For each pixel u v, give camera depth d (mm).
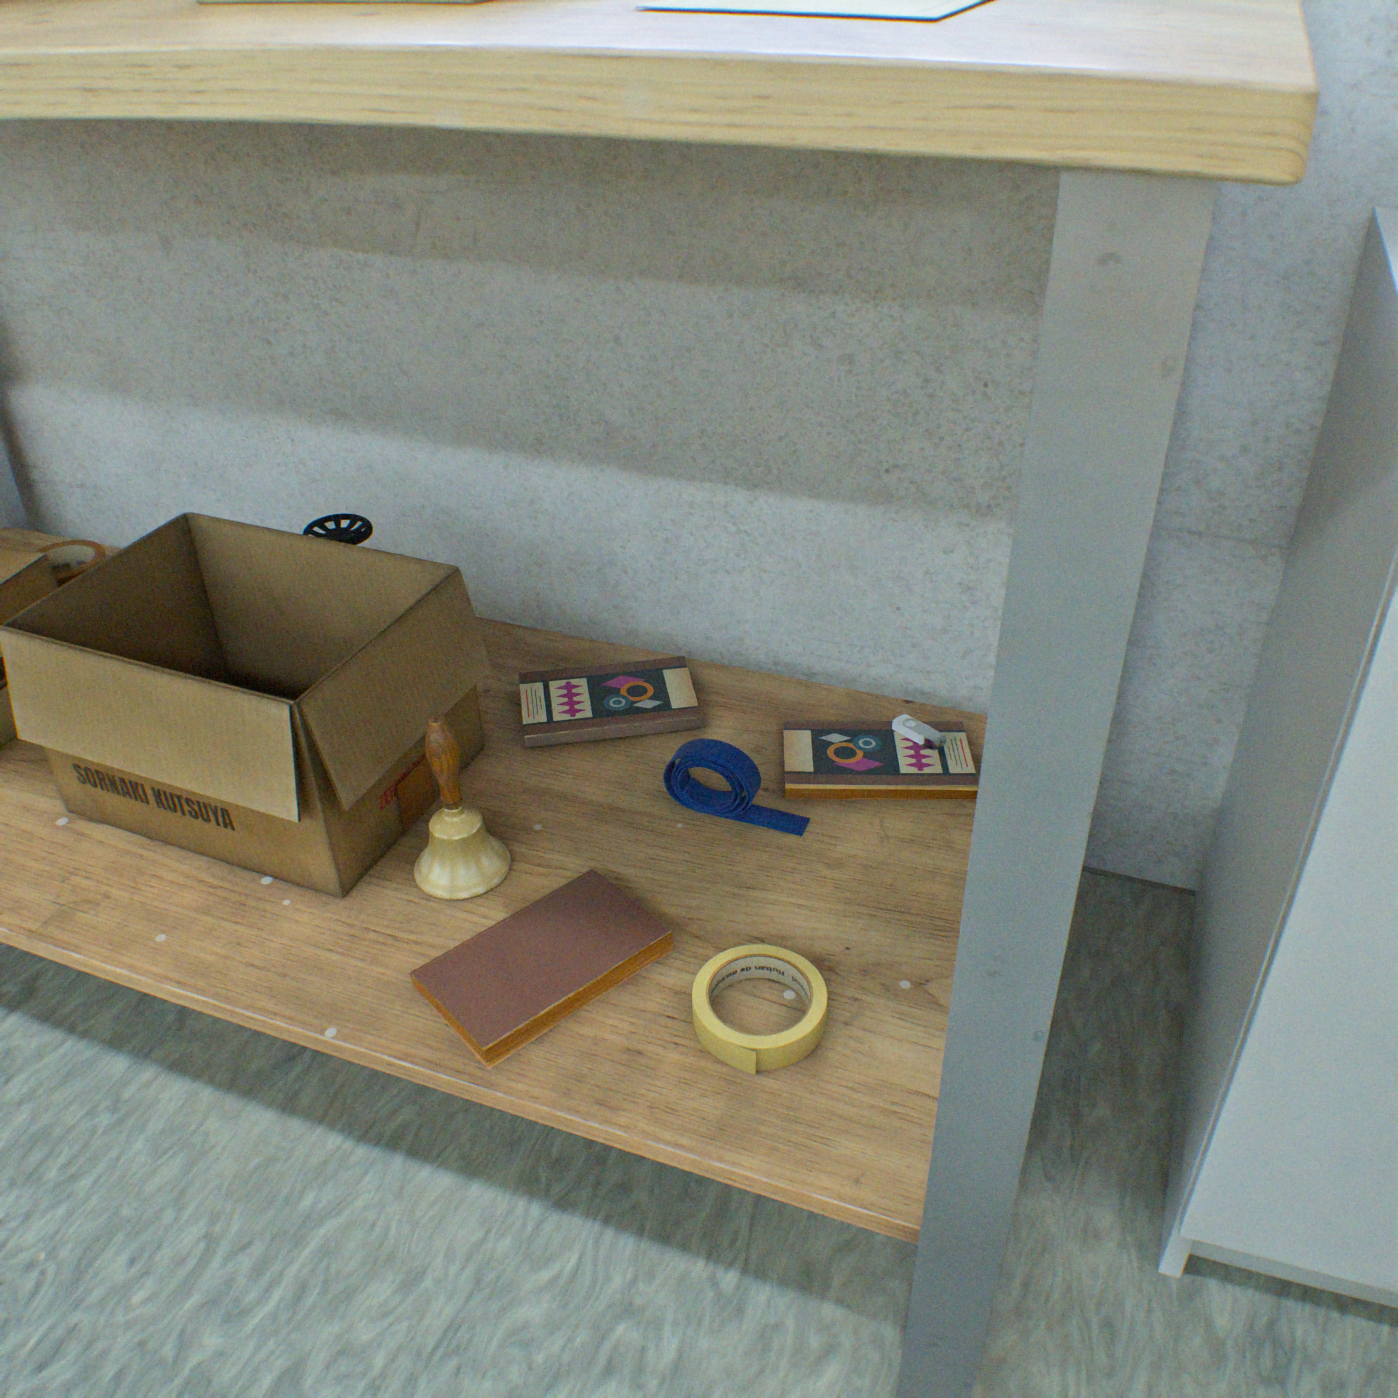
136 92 493
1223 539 1154
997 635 1290
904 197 1093
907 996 966
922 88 393
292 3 586
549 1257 1029
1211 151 373
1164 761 1300
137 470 1605
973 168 1060
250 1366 952
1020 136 390
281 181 1304
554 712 1256
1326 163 963
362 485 1485
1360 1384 922
